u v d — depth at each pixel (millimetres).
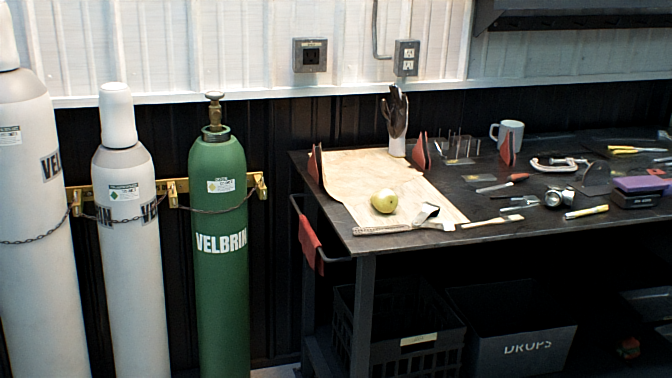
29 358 1980
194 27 1965
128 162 1888
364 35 2146
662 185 1847
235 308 2177
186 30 1981
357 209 1793
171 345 2411
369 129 2289
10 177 1745
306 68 2067
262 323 2487
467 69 2287
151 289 2072
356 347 1782
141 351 2133
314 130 2228
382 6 2125
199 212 2015
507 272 2735
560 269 2817
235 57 2056
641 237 2360
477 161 2161
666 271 2988
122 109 1853
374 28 2128
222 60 2045
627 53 2462
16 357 1992
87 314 2264
